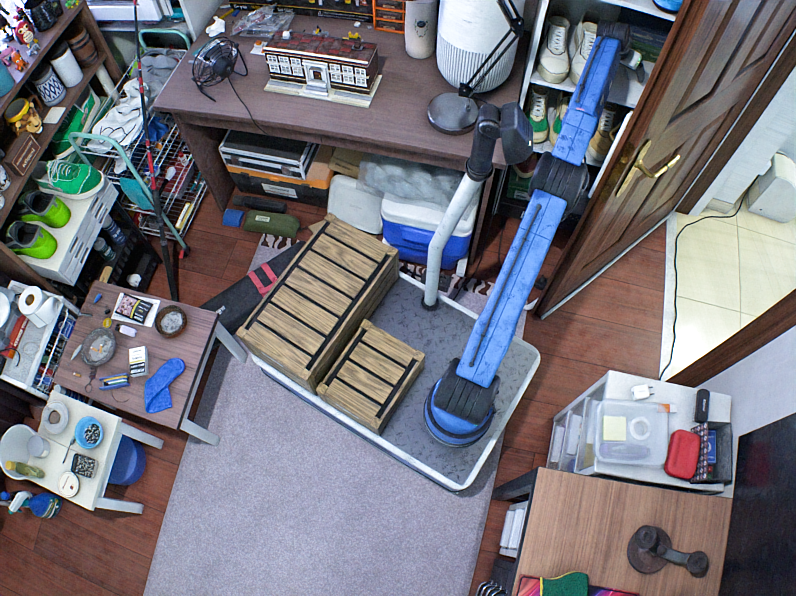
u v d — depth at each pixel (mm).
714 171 2063
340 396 1626
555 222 1264
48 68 1481
